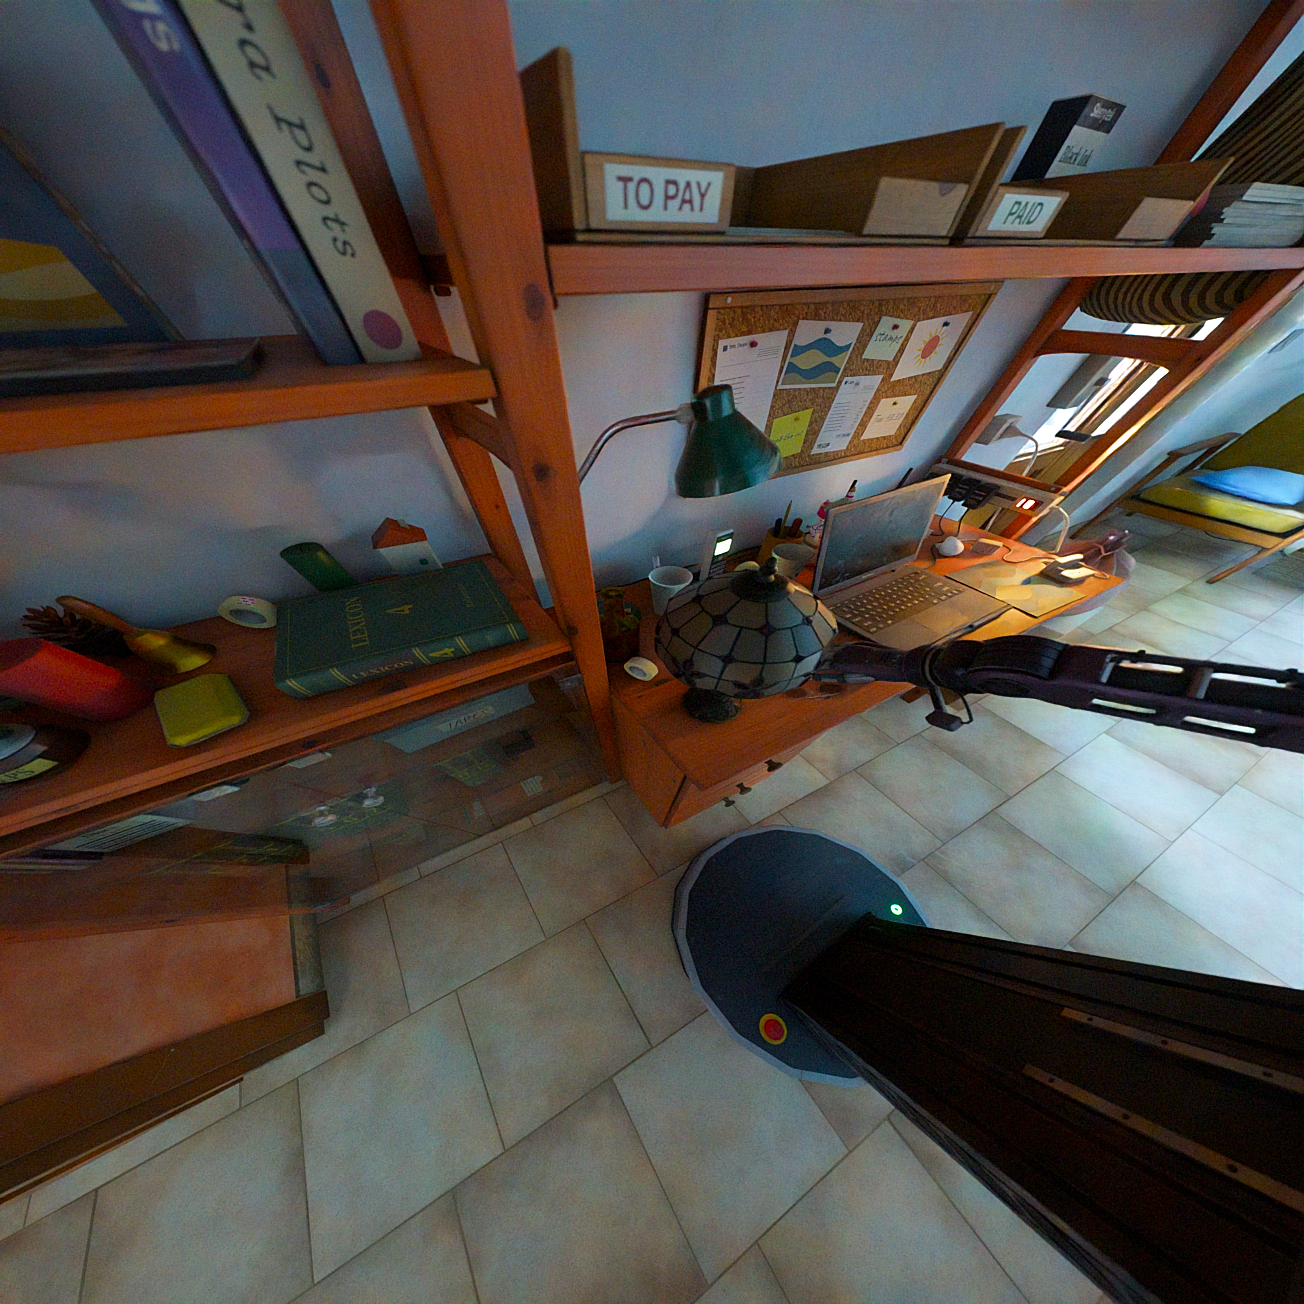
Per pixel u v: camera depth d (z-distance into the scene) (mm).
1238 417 1975
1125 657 311
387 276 218
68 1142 473
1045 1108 315
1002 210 303
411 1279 642
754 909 812
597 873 1067
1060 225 444
